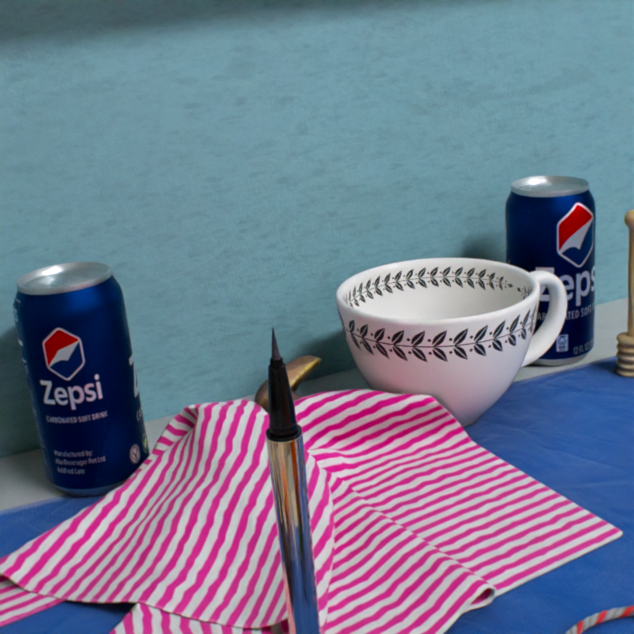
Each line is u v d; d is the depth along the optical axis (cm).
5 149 53.0
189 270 59.7
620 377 60.9
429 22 61.9
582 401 58.0
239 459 48.3
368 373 54.4
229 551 43.9
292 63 58.8
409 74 62.4
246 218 60.3
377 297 60.1
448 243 67.3
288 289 62.9
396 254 65.7
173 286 59.5
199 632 39.5
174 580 42.3
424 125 63.9
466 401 53.1
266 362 63.7
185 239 59.0
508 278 58.2
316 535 43.6
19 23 51.4
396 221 65.0
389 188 64.1
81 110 54.2
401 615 39.6
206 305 60.8
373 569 42.8
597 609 39.0
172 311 59.9
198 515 45.4
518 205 61.1
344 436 53.9
